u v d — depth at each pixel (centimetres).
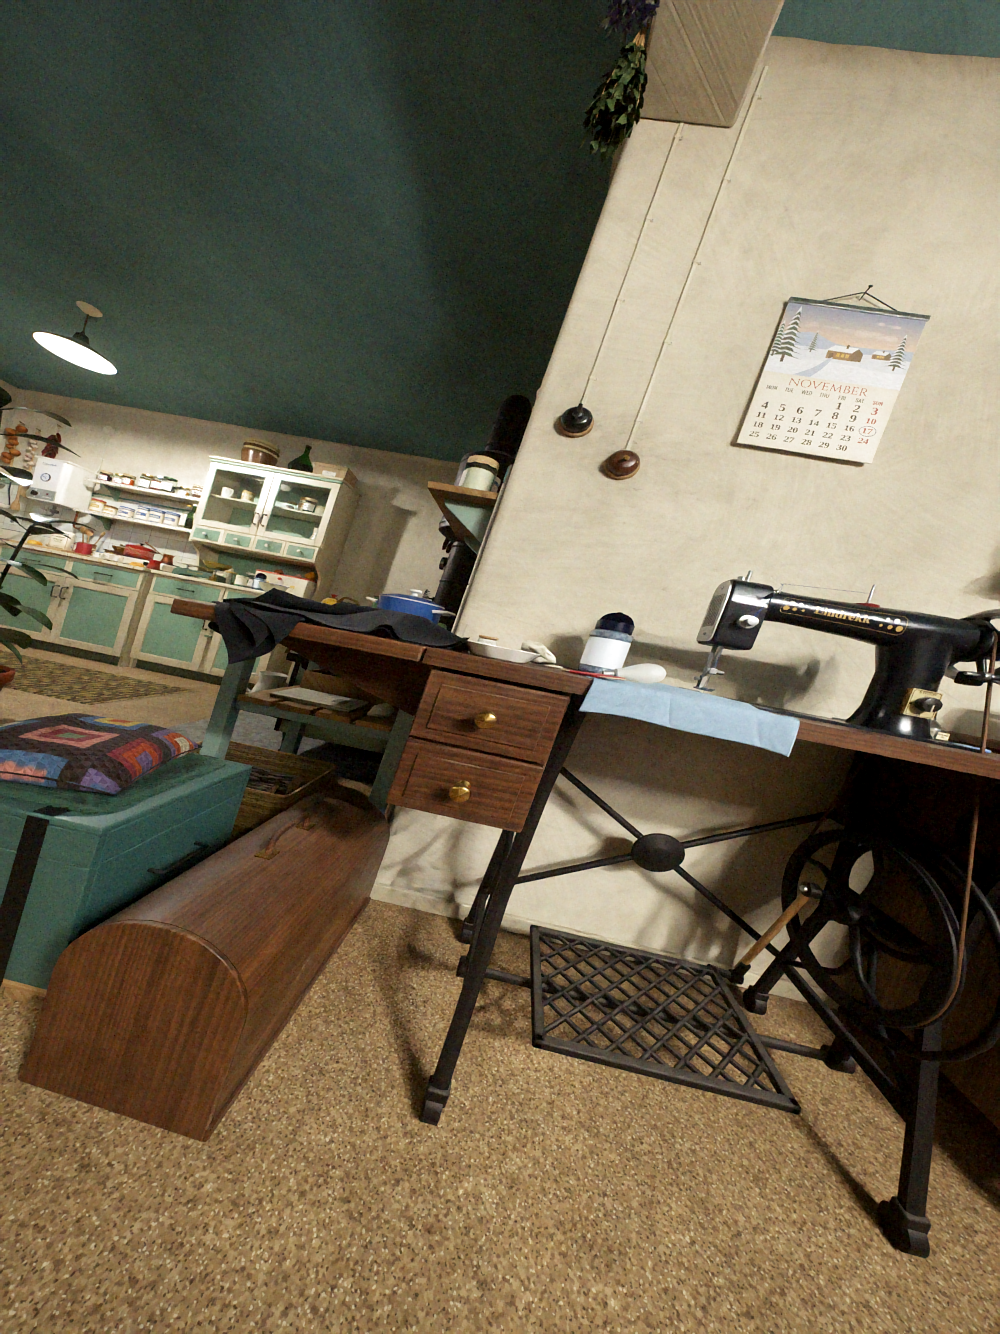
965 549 86.9
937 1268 50.7
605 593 92.4
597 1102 62.2
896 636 62.7
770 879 92.3
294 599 56.9
